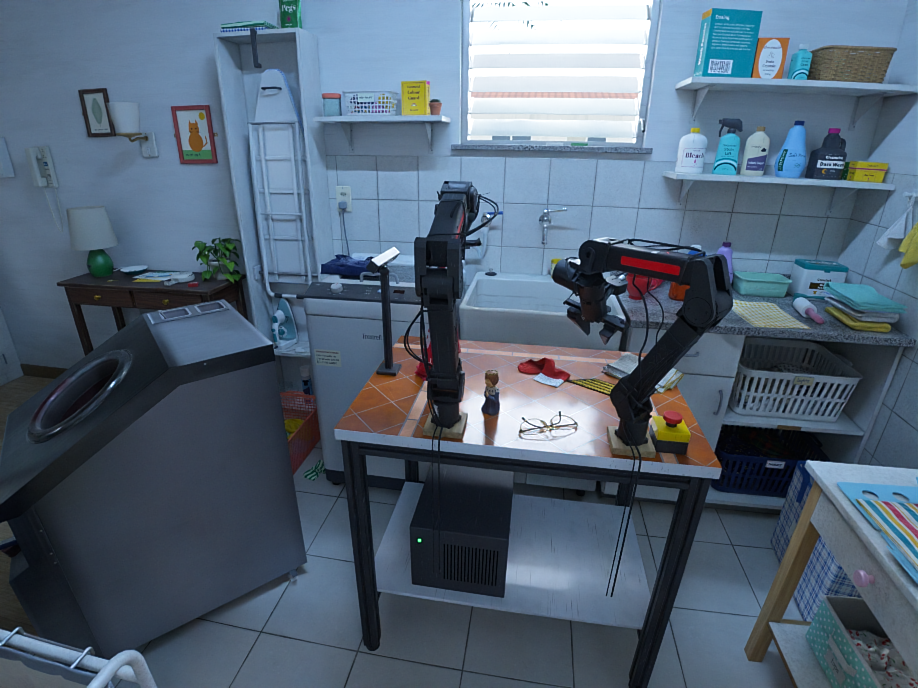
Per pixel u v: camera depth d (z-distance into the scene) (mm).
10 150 2491
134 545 1268
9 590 1573
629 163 2006
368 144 2167
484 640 1470
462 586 1362
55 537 1133
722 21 1630
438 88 2026
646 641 1224
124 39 2161
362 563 1298
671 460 1004
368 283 1824
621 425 1032
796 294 1899
